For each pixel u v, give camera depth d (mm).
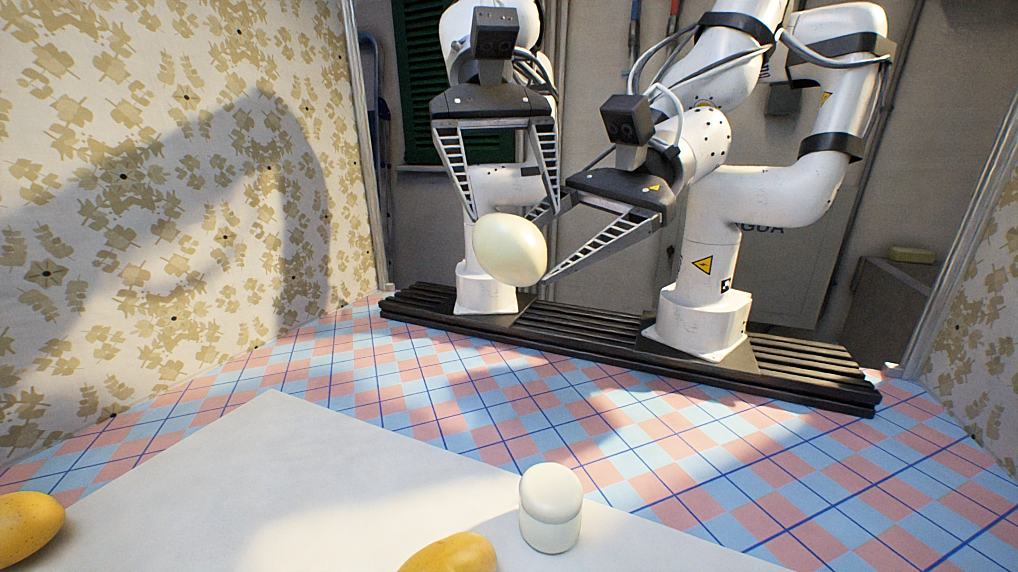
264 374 642
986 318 488
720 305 587
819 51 458
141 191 536
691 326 589
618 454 467
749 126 1257
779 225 508
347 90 836
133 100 514
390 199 1829
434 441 491
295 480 434
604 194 402
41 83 438
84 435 507
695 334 590
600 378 620
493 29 349
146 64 521
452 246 1894
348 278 915
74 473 447
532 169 678
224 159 629
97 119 485
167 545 363
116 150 506
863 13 435
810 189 463
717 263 565
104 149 495
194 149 588
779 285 1210
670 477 433
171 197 569
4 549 320
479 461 458
